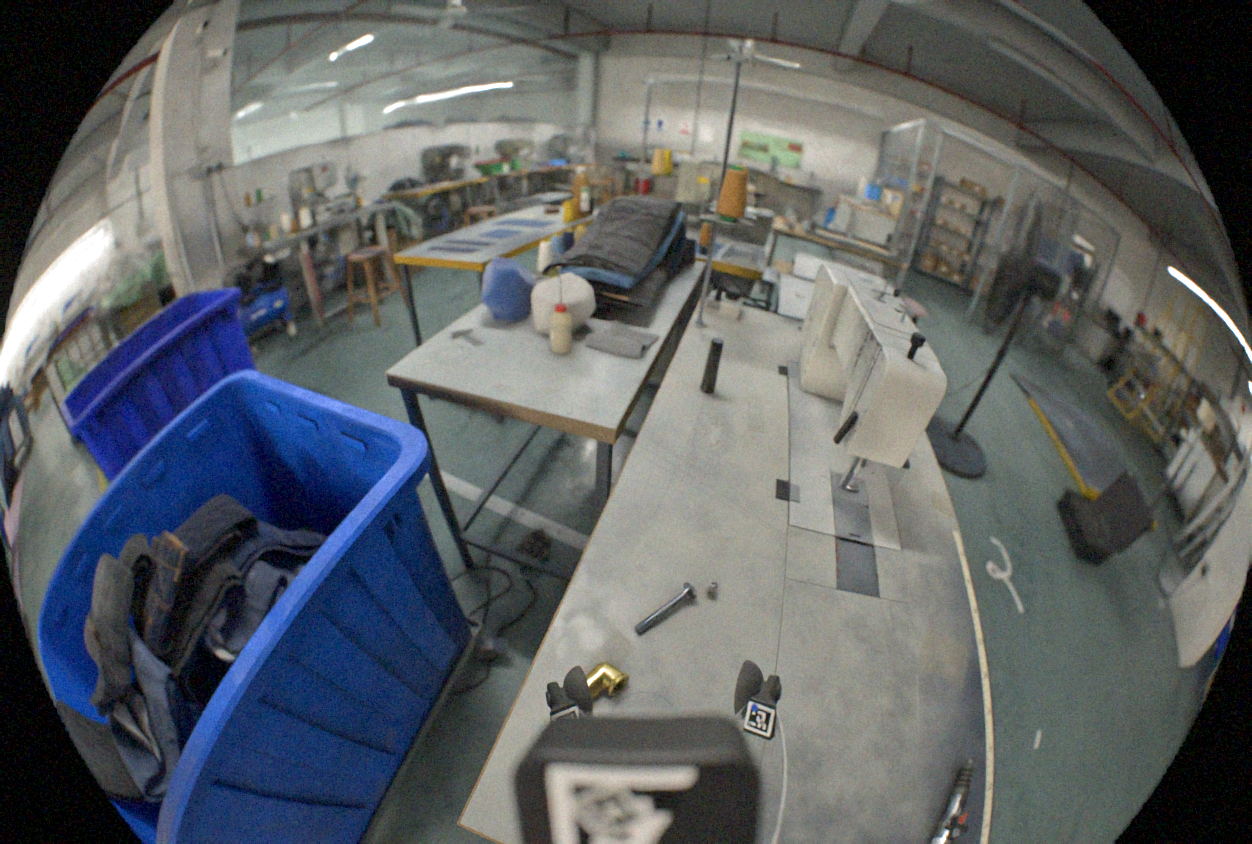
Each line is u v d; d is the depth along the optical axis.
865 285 0.639
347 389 1.943
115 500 0.379
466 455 1.639
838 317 0.661
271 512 0.834
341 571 0.408
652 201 1.123
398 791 0.691
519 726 0.313
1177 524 1.387
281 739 0.317
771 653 0.384
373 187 3.071
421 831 0.622
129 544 0.330
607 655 0.377
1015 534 1.443
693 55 4.996
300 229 2.140
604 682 0.339
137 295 1.614
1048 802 0.476
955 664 0.353
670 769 0.064
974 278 5.169
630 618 0.411
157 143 0.930
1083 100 1.043
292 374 2.038
